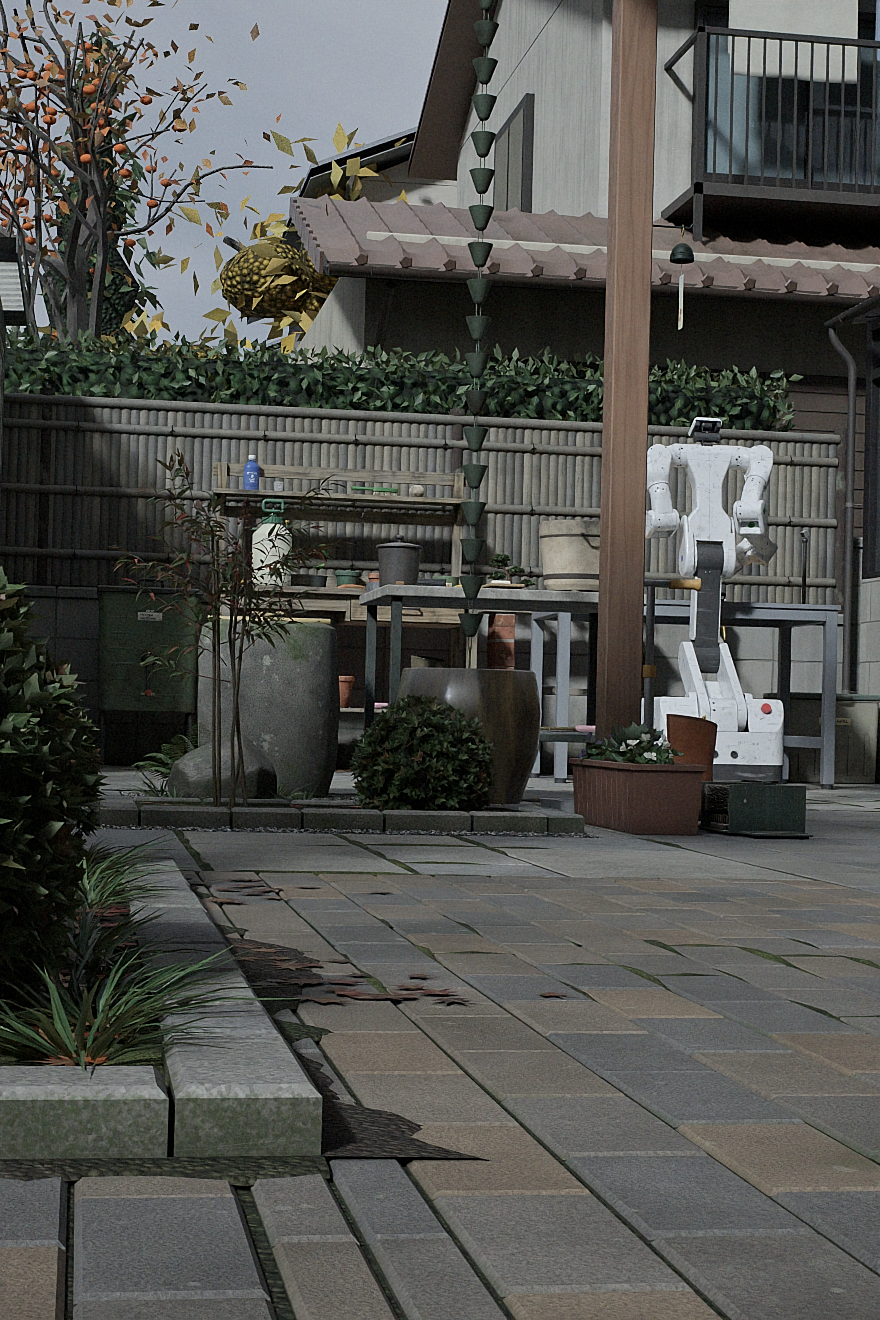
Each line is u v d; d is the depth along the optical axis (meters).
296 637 6.656
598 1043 1.765
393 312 12.964
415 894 3.193
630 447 5.805
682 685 10.629
